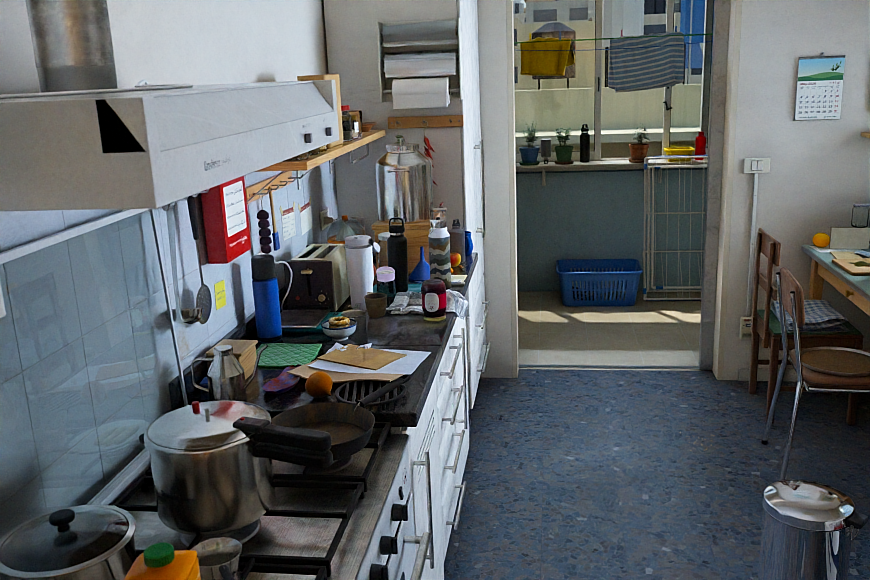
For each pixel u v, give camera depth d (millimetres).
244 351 2252
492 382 4644
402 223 3021
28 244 1486
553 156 6245
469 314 3791
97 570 1264
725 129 4297
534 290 6443
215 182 1173
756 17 4048
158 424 1558
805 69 4071
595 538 3093
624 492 3411
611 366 4798
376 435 2019
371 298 2829
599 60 6024
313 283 2823
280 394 2166
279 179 2896
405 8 3478
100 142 986
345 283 2978
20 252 1458
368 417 1931
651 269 5973
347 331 2546
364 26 3520
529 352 5097
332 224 3655
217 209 2267
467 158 3662
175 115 1105
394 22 3492
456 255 3427
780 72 4098
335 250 2944
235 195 2361
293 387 2210
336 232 3722
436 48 3497
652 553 2985
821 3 3994
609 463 3660
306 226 3265
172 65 2136
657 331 5386
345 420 1982
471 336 3832
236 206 2368
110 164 991
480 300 4297
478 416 4204
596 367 4792
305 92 1706
